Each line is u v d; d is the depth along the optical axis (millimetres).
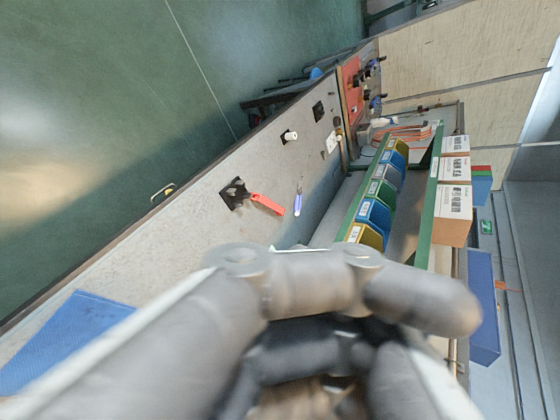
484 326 699
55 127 858
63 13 841
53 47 830
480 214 4028
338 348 59
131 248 458
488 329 690
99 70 947
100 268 417
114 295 442
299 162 983
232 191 612
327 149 1200
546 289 2835
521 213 3755
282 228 931
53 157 862
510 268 3171
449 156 955
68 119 885
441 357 621
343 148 1427
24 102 787
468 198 722
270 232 859
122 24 995
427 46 1735
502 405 2240
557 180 3967
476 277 817
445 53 1709
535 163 3961
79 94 903
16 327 339
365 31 3714
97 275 415
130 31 1022
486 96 1760
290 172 930
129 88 1044
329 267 51
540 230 3427
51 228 880
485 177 1183
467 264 864
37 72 804
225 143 1551
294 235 1023
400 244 924
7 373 330
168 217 515
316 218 1203
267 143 784
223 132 1526
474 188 1220
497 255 3362
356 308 54
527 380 2307
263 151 771
